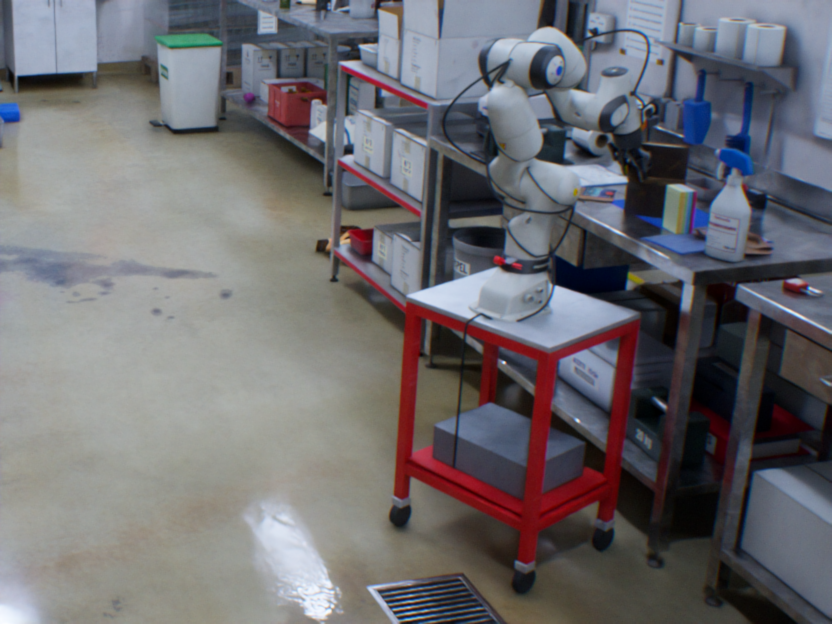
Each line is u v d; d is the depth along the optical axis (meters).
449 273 4.840
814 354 2.820
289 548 3.592
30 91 9.825
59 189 7.170
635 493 3.842
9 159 7.834
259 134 8.346
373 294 5.503
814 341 2.829
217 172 7.459
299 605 3.329
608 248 3.672
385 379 4.666
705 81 3.901
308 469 4.029
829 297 2.945
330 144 6.858
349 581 3.430
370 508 3.793
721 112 3.841
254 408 4.456
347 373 4.723
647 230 3.448
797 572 3.020
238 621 3.267
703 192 3.693
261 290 5.573
